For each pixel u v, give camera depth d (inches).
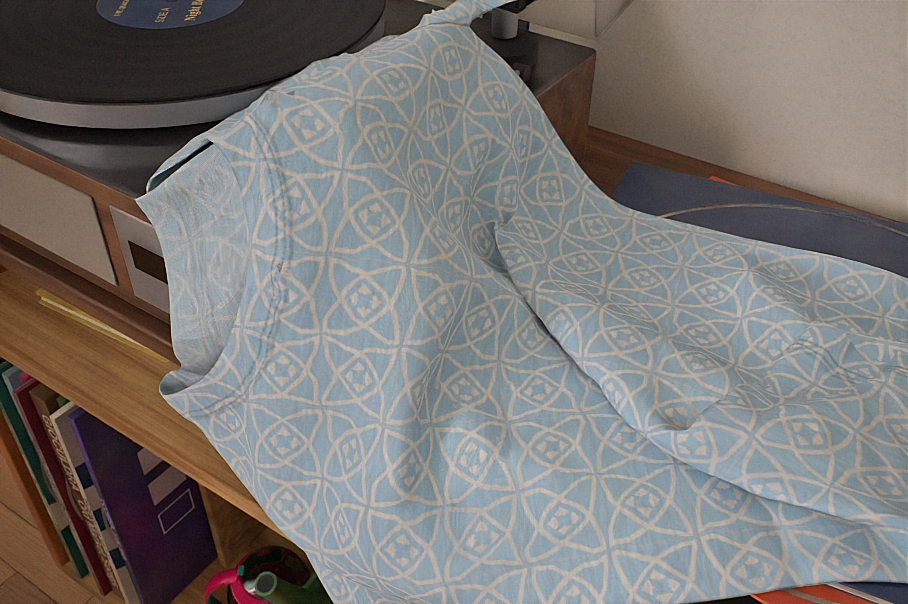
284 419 18.10
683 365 18.78
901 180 25.52
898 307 21.27
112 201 19.31
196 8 23.98
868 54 24.22
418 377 17.35
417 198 18.11
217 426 19.48
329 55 21.83
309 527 18.90
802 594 15.75
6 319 29.13
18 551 47.81
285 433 18.23
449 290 17.89
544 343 20.07
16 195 21.69
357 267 17.16
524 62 23.51
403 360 17.23
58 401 30.01
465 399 18.40
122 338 28.37
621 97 29.25
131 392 26.63
